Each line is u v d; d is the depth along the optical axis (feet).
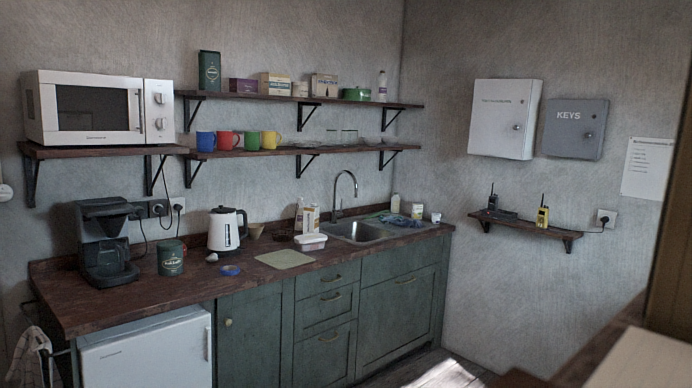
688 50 6.565
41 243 6.007
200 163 6.848
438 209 10.061
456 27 9.262
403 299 9.041
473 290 9.624
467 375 9.312
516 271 8.869
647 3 6.865
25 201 5.798
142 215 6.785
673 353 0.833
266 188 8.405
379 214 10.408
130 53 6.357
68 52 5.836
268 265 6.779
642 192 7.172
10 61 5.436
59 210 6.087
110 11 6.088
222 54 7.323
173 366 5.670
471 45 9.061
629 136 7.225
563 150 7.729
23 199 5.779
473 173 9.331
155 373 5.515
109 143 5.255
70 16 5.781
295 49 8.303
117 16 6.158
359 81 9.595
